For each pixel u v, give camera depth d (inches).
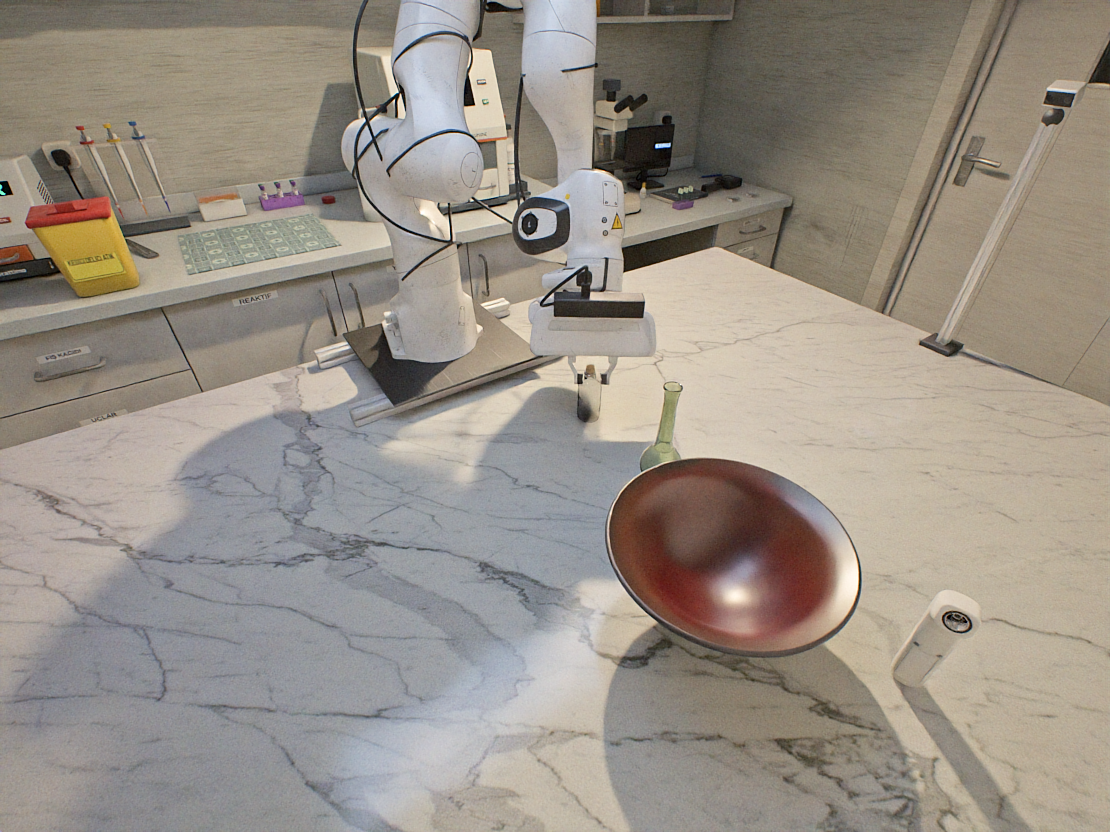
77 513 30.20
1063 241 70.33
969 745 20.92
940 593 20.01
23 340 48.89
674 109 103.37
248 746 20.85
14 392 50.49
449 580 26.78
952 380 40.80
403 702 22.16
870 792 19.68
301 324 61.55
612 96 80.47
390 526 29.50
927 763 20.43
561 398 38.90
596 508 30.56
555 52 30.56
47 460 33.63
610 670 23.22
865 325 47.60
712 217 86.86
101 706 22.01
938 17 71.00
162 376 56.71
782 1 86.86
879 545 28.53
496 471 32.92
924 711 21.91
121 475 32.59
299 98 71.02
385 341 42.39
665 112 100.49
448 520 29.84
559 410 37.77
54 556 27.89
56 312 48.23
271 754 20.63
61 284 52.70
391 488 31.77
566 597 26.03
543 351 34.00
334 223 66.92
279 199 70.88
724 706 22.05
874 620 25.10
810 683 22.80
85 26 57.77
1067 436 35.63
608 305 29.15
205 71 64.73
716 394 39.32
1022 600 25.95
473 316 41.67
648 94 98.68
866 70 80.10
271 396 39.03
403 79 31.18
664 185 99.47
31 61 56.99
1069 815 19.14
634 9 83.55
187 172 68.69
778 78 91.60
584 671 23.18
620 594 26.17
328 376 41.09
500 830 18.77
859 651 23.91
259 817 19.05
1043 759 20.54
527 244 33.36
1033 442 35.14
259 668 23.27
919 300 87.45
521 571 27.21
